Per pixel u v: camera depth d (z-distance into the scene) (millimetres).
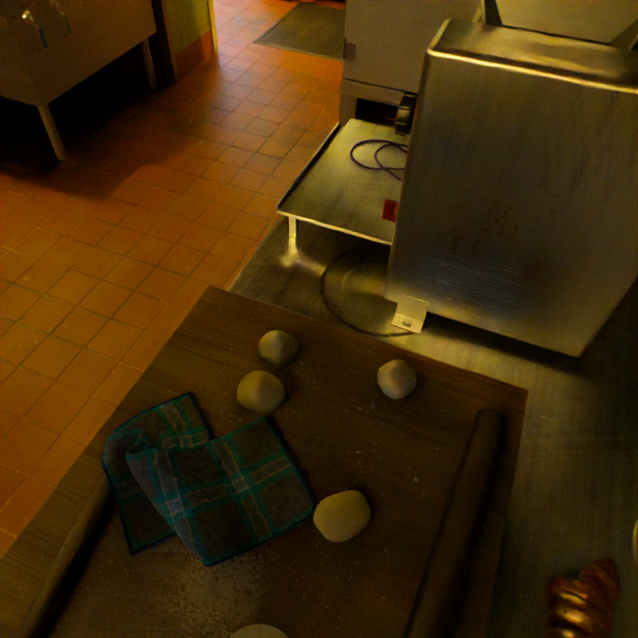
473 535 612
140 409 750
